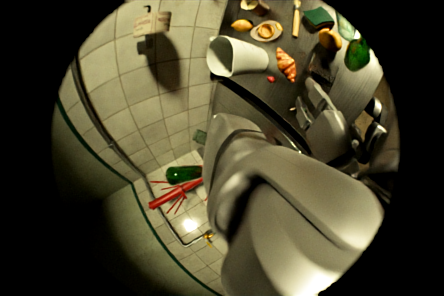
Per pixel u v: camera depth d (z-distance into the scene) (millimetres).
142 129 471
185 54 335
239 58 236
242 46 223
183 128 692
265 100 418
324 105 127
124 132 394
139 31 104
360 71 77
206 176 89
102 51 89
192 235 592
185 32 248
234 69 251
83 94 114
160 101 439
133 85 288
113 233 359
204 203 756
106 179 441
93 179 337
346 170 82
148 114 440
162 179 780
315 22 84
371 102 126
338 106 200
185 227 616
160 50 256
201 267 440
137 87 308
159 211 597
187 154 962
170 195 420
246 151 53
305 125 177
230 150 57
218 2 166
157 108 455
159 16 95
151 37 189
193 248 531
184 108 574
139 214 567
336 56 122
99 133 275
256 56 266
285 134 403
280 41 232
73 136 142
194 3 140
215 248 562
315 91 128
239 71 267
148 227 534
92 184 338
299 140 965
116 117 314
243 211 57
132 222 504
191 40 293
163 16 103
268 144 64
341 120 92
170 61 322
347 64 106
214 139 76
